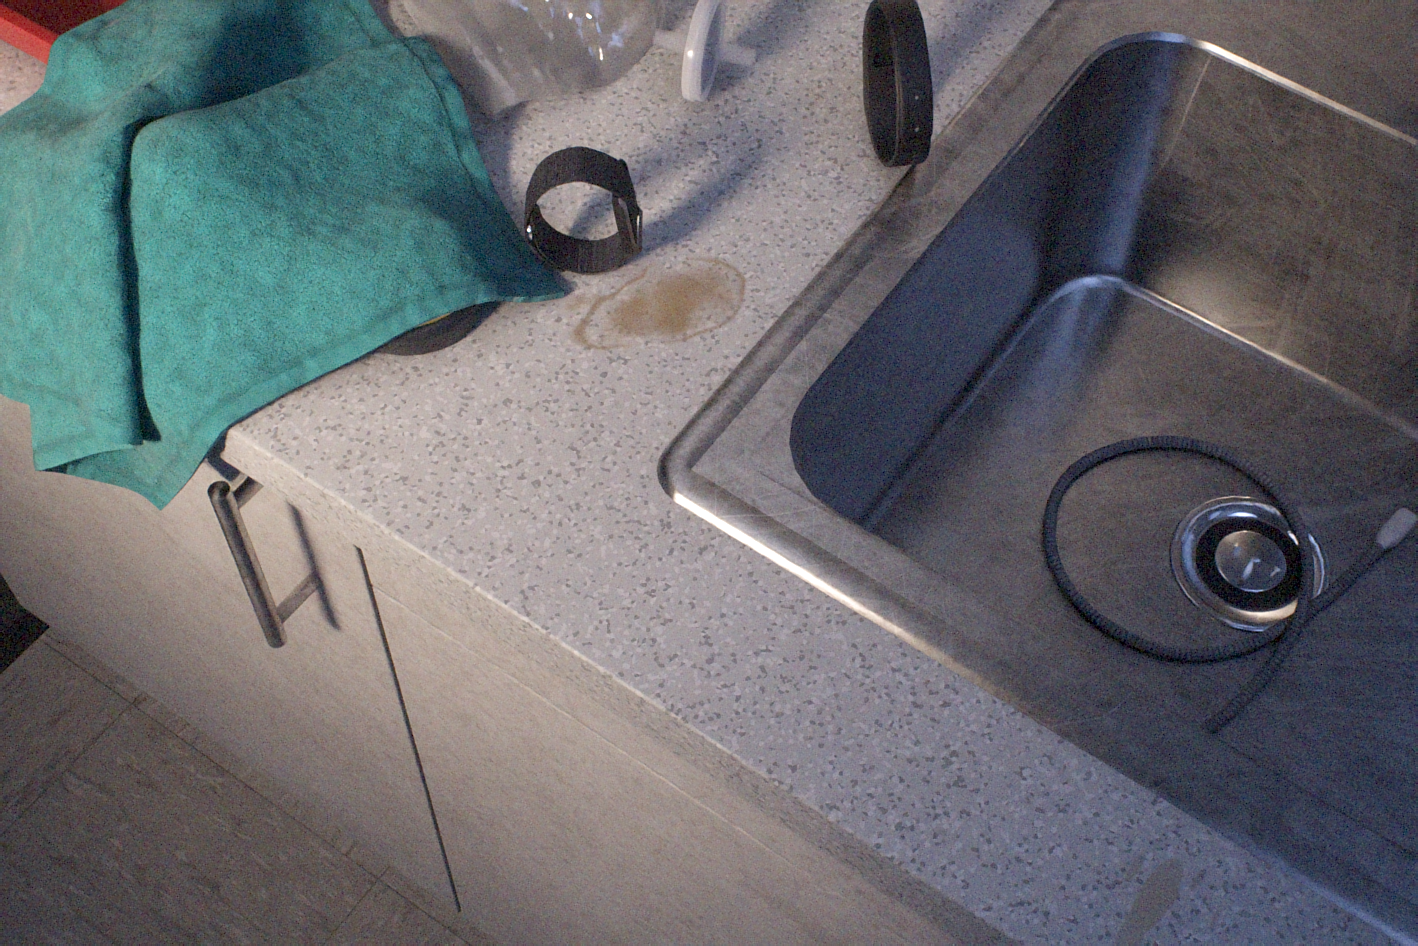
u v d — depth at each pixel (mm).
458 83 999
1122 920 762
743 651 822
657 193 962
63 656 1805
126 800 1729
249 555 1002
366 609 1082
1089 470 1106
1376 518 1094
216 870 1695
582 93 998
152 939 1660
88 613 1524
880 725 805
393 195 913
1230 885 771
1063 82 1010
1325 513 1095
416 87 946
